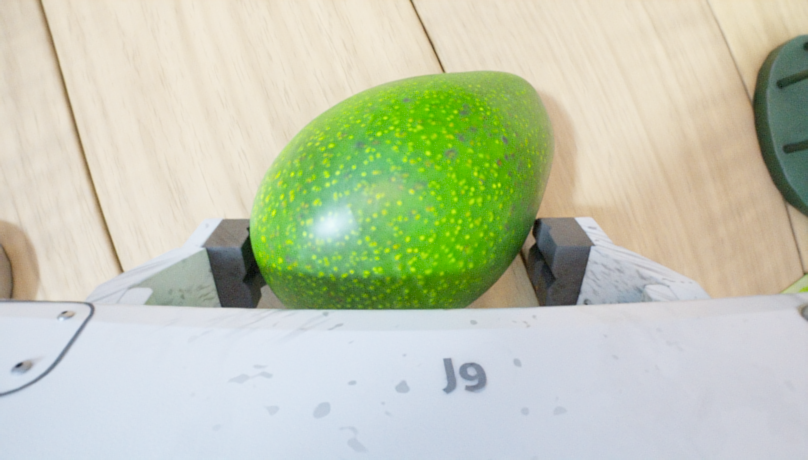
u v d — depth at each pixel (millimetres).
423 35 135
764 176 150
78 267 123
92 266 124
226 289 94
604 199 142
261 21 130
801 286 152
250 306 97
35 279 121
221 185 129
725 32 149
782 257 151
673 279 78
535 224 107
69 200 123
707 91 147
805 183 144
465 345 52
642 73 144
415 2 136
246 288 94
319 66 132
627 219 143
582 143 141
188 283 86
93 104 123
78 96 123
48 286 122
